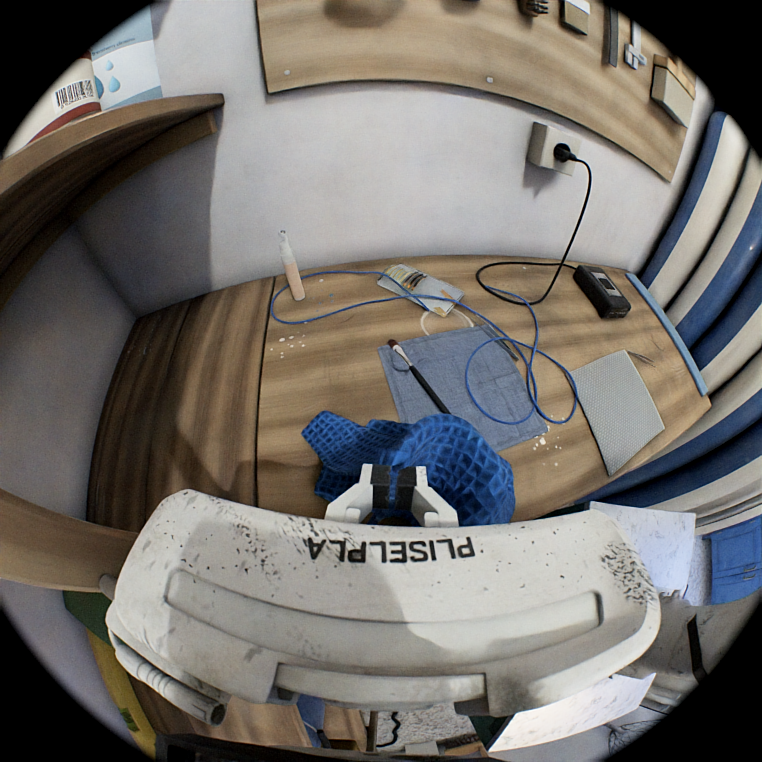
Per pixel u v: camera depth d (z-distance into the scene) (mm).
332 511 102
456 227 436
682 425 272
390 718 472
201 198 299
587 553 64
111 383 356
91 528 53
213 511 85
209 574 59
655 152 181
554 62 116
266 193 330
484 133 273
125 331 415
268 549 74
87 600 101
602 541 66
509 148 291
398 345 363
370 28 112
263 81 167
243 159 268
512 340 361
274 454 295
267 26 81
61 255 190
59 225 154
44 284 164
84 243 245
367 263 471
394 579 67
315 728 174
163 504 81
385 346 368
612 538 65
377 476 126
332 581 66
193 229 341
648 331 390
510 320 393
